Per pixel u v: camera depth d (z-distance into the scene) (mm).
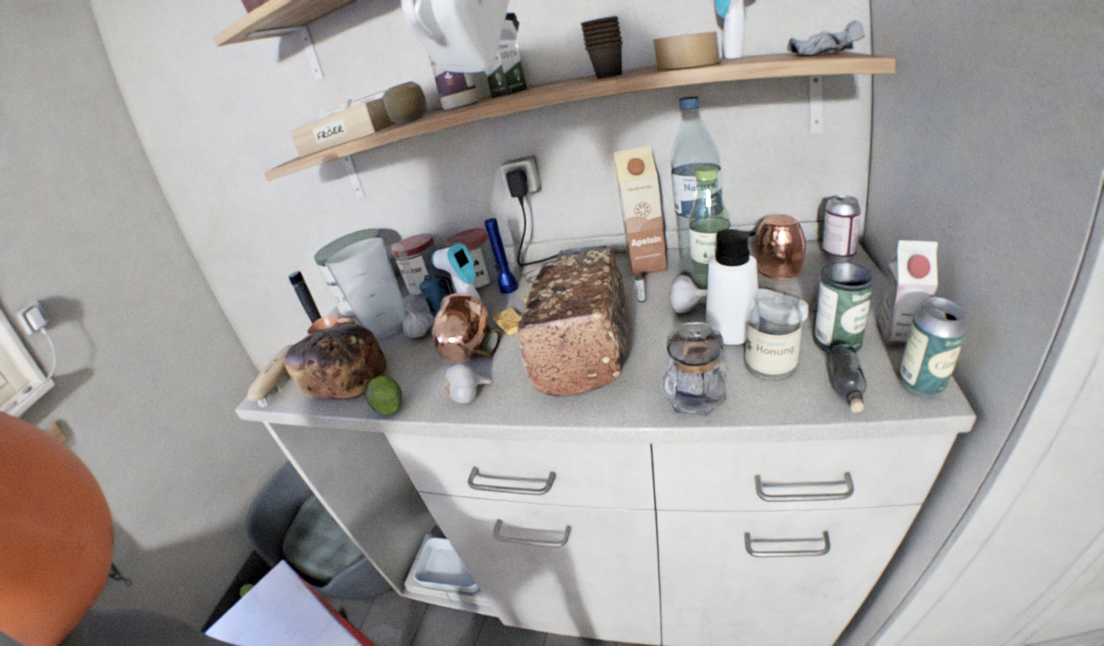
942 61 424
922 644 639
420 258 983
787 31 661
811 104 716
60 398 922
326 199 1112
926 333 428
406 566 1298
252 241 1262
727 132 798
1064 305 282
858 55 541
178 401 1300
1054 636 554
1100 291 245
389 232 1125
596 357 574
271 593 535
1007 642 592
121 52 969
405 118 779
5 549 151
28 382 920
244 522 1504
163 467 1222
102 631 259
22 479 174
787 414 516
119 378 1104
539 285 682
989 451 407
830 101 705
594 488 680
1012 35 282
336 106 883
